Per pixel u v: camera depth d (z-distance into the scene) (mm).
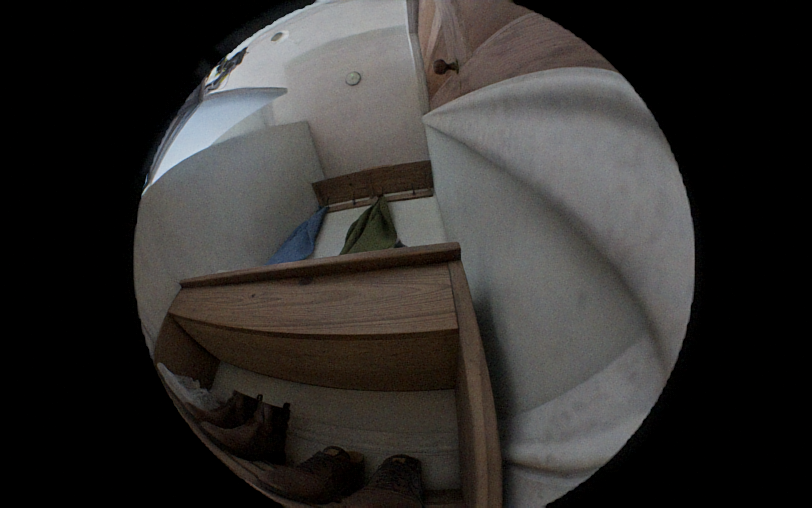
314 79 1143
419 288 287
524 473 78
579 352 85
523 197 147
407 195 1475
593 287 77
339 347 269
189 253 487
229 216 728
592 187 50
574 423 57
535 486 51
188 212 471
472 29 197
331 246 1101
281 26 752
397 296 281
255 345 306
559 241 106
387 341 250
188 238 481
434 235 1028
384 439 362
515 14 70
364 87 1255
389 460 241
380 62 1106
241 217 813
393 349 267
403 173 1506
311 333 247
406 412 426
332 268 337
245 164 803
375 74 1181
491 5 84
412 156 1688
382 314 260
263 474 86
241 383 482
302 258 960
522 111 93
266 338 274
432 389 432
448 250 312
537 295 142
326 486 140
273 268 344
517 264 179
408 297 277
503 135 117
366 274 327
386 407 441
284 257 902
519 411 164
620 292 57
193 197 489
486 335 329
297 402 451
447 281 289
